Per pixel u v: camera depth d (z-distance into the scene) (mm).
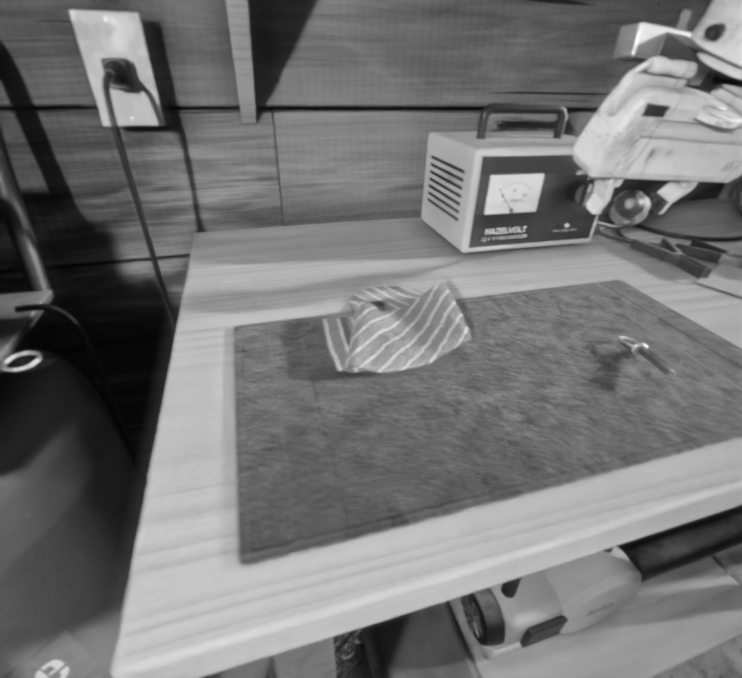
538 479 253
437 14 568
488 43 606
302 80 567
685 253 576
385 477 252
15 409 402
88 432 448
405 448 271
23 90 491
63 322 655
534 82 655
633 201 400
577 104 695
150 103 496
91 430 454
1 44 463
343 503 236
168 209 609
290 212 663
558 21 616
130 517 515
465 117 657
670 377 341
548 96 674
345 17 541
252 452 265
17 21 457
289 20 526
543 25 613
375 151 648
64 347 677
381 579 203
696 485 254
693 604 954
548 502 242
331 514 230
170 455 264
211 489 244
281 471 253
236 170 606
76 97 508
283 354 355
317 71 566
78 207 574
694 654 871
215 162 592
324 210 677
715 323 422
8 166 452
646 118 330
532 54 631
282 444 272
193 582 199
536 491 247
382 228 640
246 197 630
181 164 581
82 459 429
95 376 723
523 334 391
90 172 556
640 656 866
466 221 521
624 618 927
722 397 321
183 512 231
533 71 645
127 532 505
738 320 429
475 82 631
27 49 472
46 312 639
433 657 826
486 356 360
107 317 670
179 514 229
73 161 544
